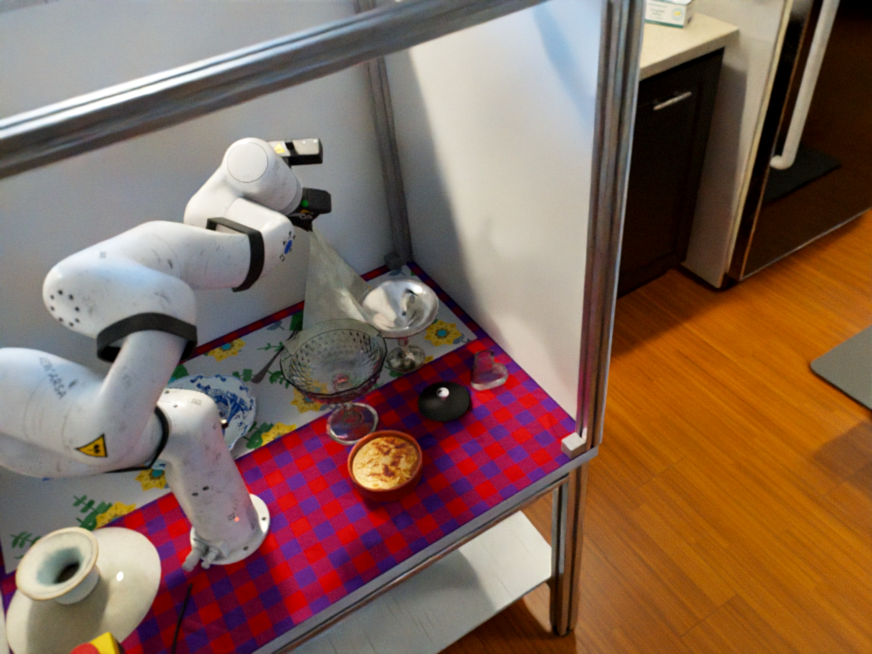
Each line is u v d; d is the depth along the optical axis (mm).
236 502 1092
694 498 1960
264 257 896
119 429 675
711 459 2045
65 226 1230
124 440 687
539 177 1048
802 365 2268
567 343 1185
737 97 2110
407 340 1384
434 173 1356
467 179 1249
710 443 2085
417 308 1349
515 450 1245
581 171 954
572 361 1197
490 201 1210
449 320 1498
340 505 1195
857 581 1760
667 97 1983
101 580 1097
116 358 683
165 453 965
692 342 2380
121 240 769
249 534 1146
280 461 1273
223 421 1034
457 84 1141
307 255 1526
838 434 2070
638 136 1999
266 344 1495
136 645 1054
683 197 2274
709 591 1771
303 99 1327
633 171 2071
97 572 1097
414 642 1507
